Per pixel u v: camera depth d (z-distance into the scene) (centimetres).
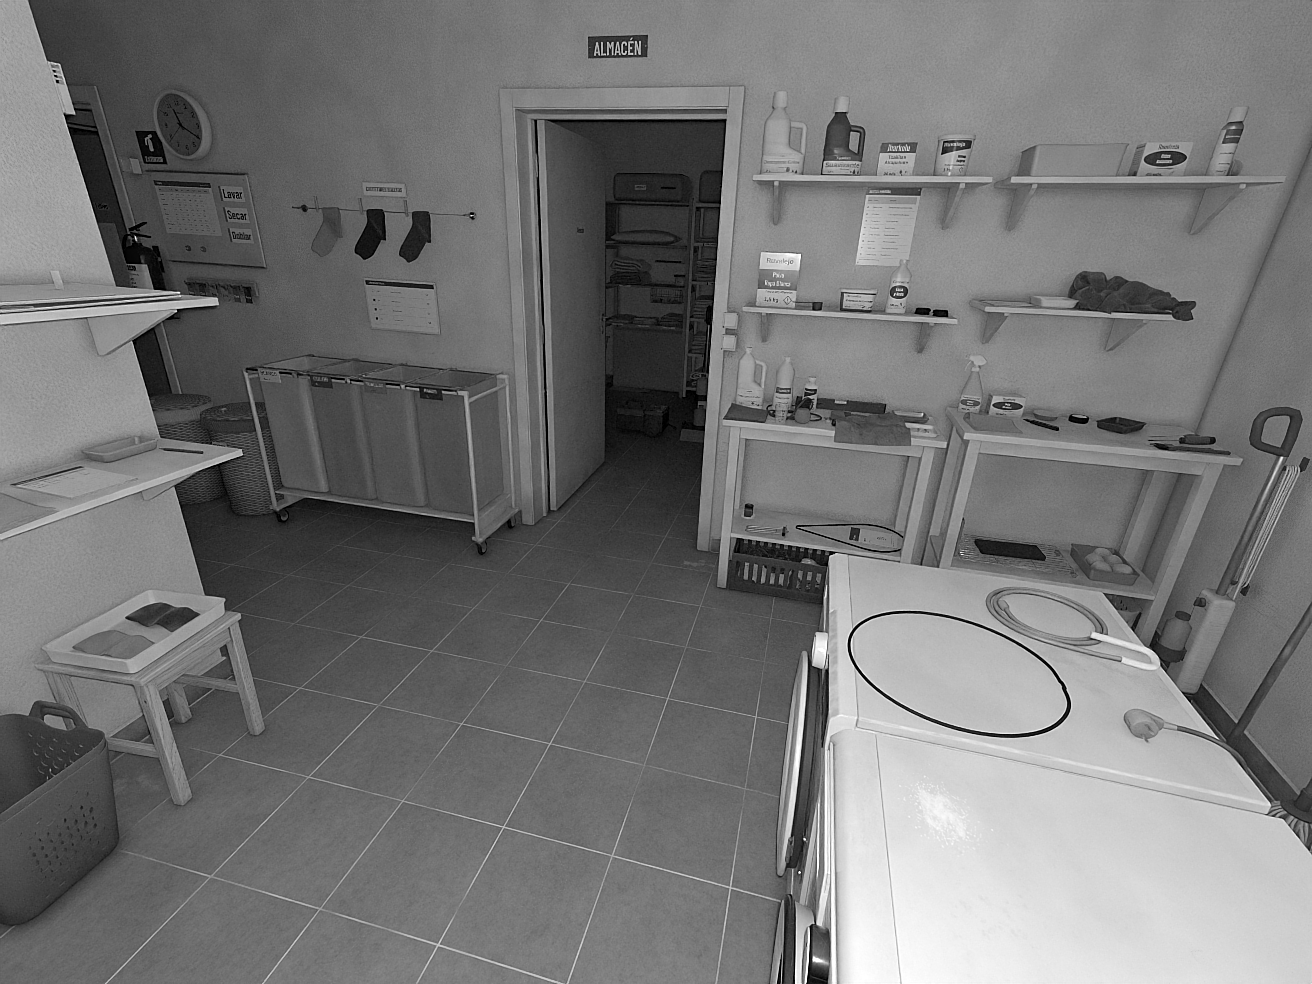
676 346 661.2
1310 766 189.0
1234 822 87.5
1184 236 239.8
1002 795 89.9
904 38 238.9
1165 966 69.8
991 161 245.7
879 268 268.5
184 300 164.3
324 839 173.0
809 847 115.4
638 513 380.4
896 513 301.0
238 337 364.3
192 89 316.7
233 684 200.7
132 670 165.2
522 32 270.2
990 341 268.2
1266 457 221.4
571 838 175.3
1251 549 215.2
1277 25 214.5
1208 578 242.2
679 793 190.5
